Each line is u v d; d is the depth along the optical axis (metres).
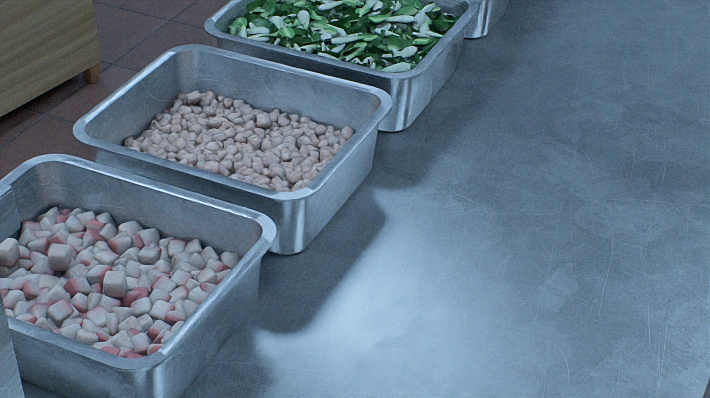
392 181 1.494
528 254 1.375
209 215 1.288
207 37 3.492
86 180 1.348
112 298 1.229
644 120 1.613
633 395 1.190
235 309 1.236
